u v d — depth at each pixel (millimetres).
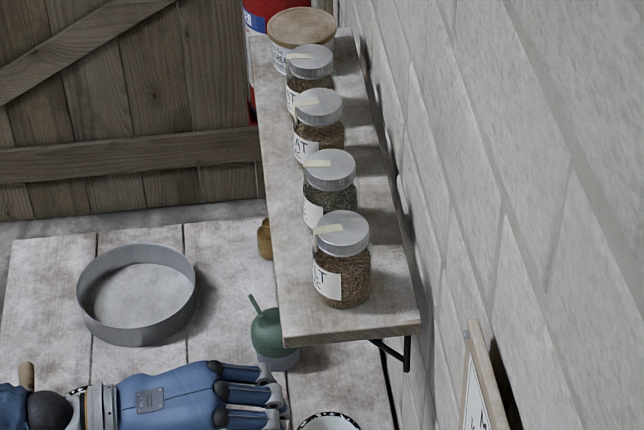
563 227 738
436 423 1399
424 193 1326
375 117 1707
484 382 949
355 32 1872
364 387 1819
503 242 925
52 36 2984
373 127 1606
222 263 2039
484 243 1000
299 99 1485
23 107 3129
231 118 3234
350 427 1702
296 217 1470
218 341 1901
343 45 1761
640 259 608
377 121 1688
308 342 1329
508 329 935
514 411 954
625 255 632
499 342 974
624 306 631
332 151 1403
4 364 1877
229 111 3217
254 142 3279
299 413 1785
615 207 634
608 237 659
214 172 3361
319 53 1562
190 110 3201
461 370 1177
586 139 674
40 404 1520
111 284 2001
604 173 647
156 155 3271
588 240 685
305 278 1388
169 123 3222
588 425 723
